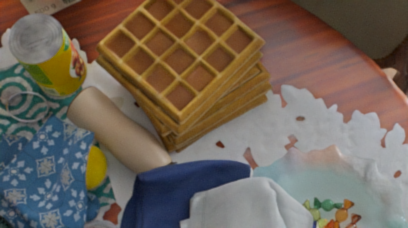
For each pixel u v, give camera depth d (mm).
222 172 906
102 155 890
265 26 986
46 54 858
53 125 931
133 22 874
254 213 854
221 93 865
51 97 953
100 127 879
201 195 897
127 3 997
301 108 951
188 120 850
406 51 1115
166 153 896
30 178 900
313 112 950
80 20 990
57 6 983
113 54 856
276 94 958
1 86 957
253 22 988
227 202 868
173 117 842
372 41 1114
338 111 951
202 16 877
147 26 873
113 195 915
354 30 1106
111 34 863
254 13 992
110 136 878
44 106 949
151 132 943
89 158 870
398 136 940
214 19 876
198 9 880
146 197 882
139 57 862
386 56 1139
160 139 940
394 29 1077
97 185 888
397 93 959
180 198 902
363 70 968
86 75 959
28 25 869
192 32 867
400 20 1057
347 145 937
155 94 841
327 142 938
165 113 852
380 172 926
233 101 898
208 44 866
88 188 882
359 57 973
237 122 946
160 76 855
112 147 882
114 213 913
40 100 951
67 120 943
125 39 868
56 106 949
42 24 870
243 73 874
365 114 949
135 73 851
